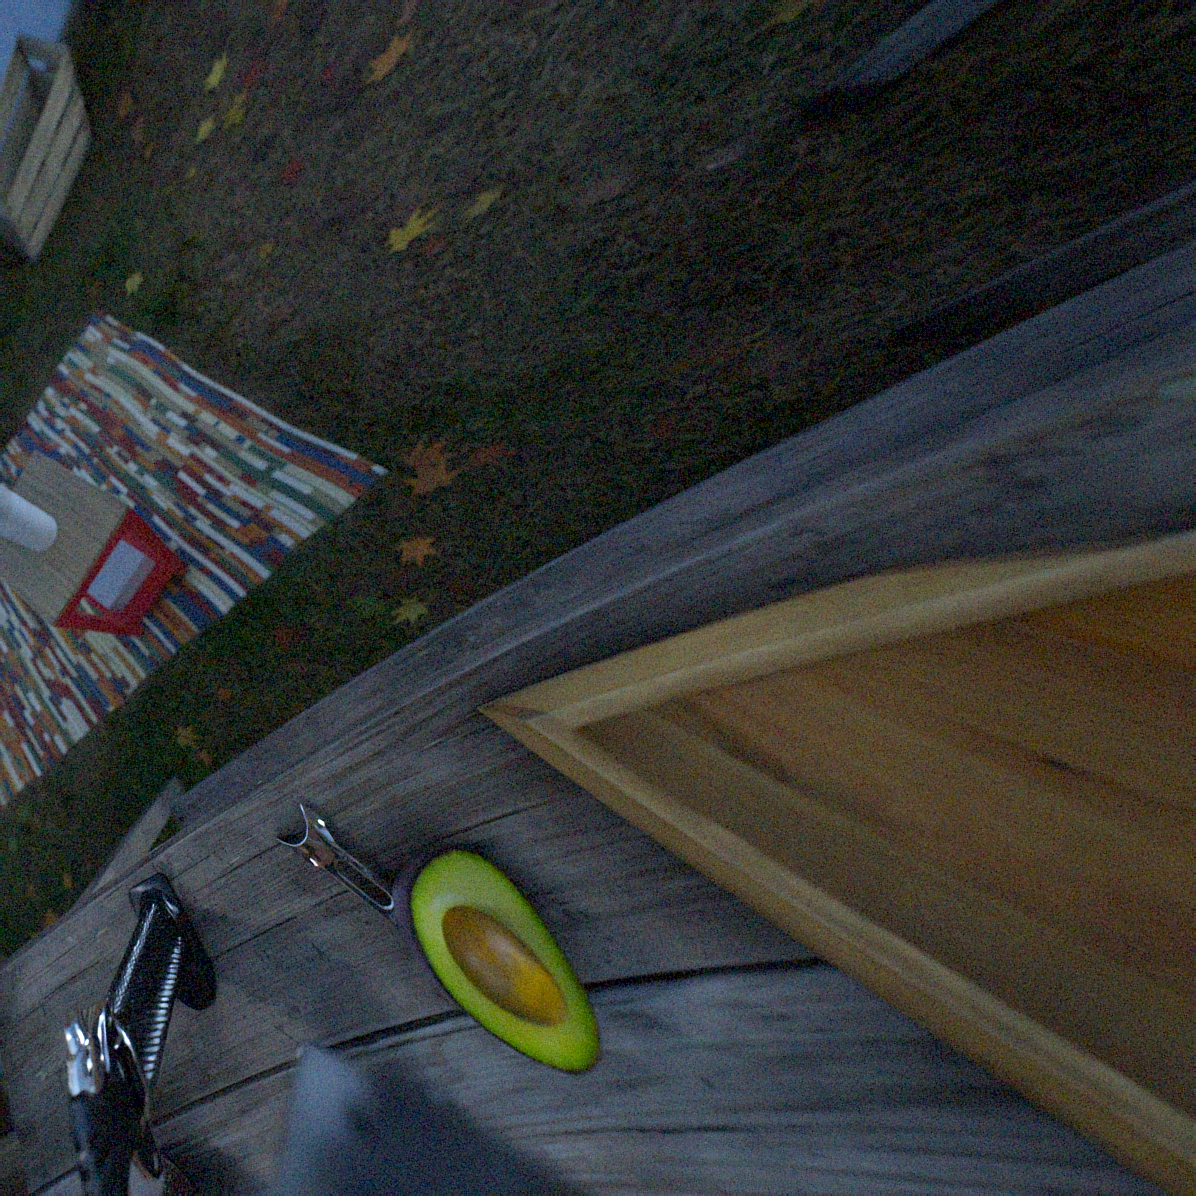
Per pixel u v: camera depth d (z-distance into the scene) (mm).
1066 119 644
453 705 254
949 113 673
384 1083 60
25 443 1624
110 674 1226
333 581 910
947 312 631
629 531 572
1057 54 655
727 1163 209
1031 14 662
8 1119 913
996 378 502
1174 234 556
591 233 801
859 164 692
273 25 1218
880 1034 197
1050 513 195
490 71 928
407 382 894
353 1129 76
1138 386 195
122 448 1323
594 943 223
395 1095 59
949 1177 193
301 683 922
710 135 761
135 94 1492
